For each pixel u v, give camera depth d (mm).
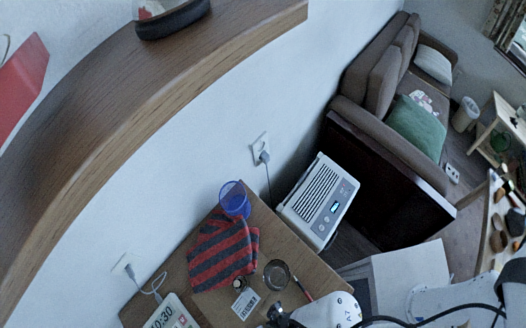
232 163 584
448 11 1271
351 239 1201
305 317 263
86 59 158
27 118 122
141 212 372
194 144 419
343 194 778
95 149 86
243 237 514
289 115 734
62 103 118
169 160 379
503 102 1089
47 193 72
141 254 425
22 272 52
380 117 1008
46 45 117
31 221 62
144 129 107
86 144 88
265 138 652
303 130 939
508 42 863
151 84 110
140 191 347
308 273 501
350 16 725
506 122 961
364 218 1156
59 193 72
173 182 417
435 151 877
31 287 162
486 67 1209
